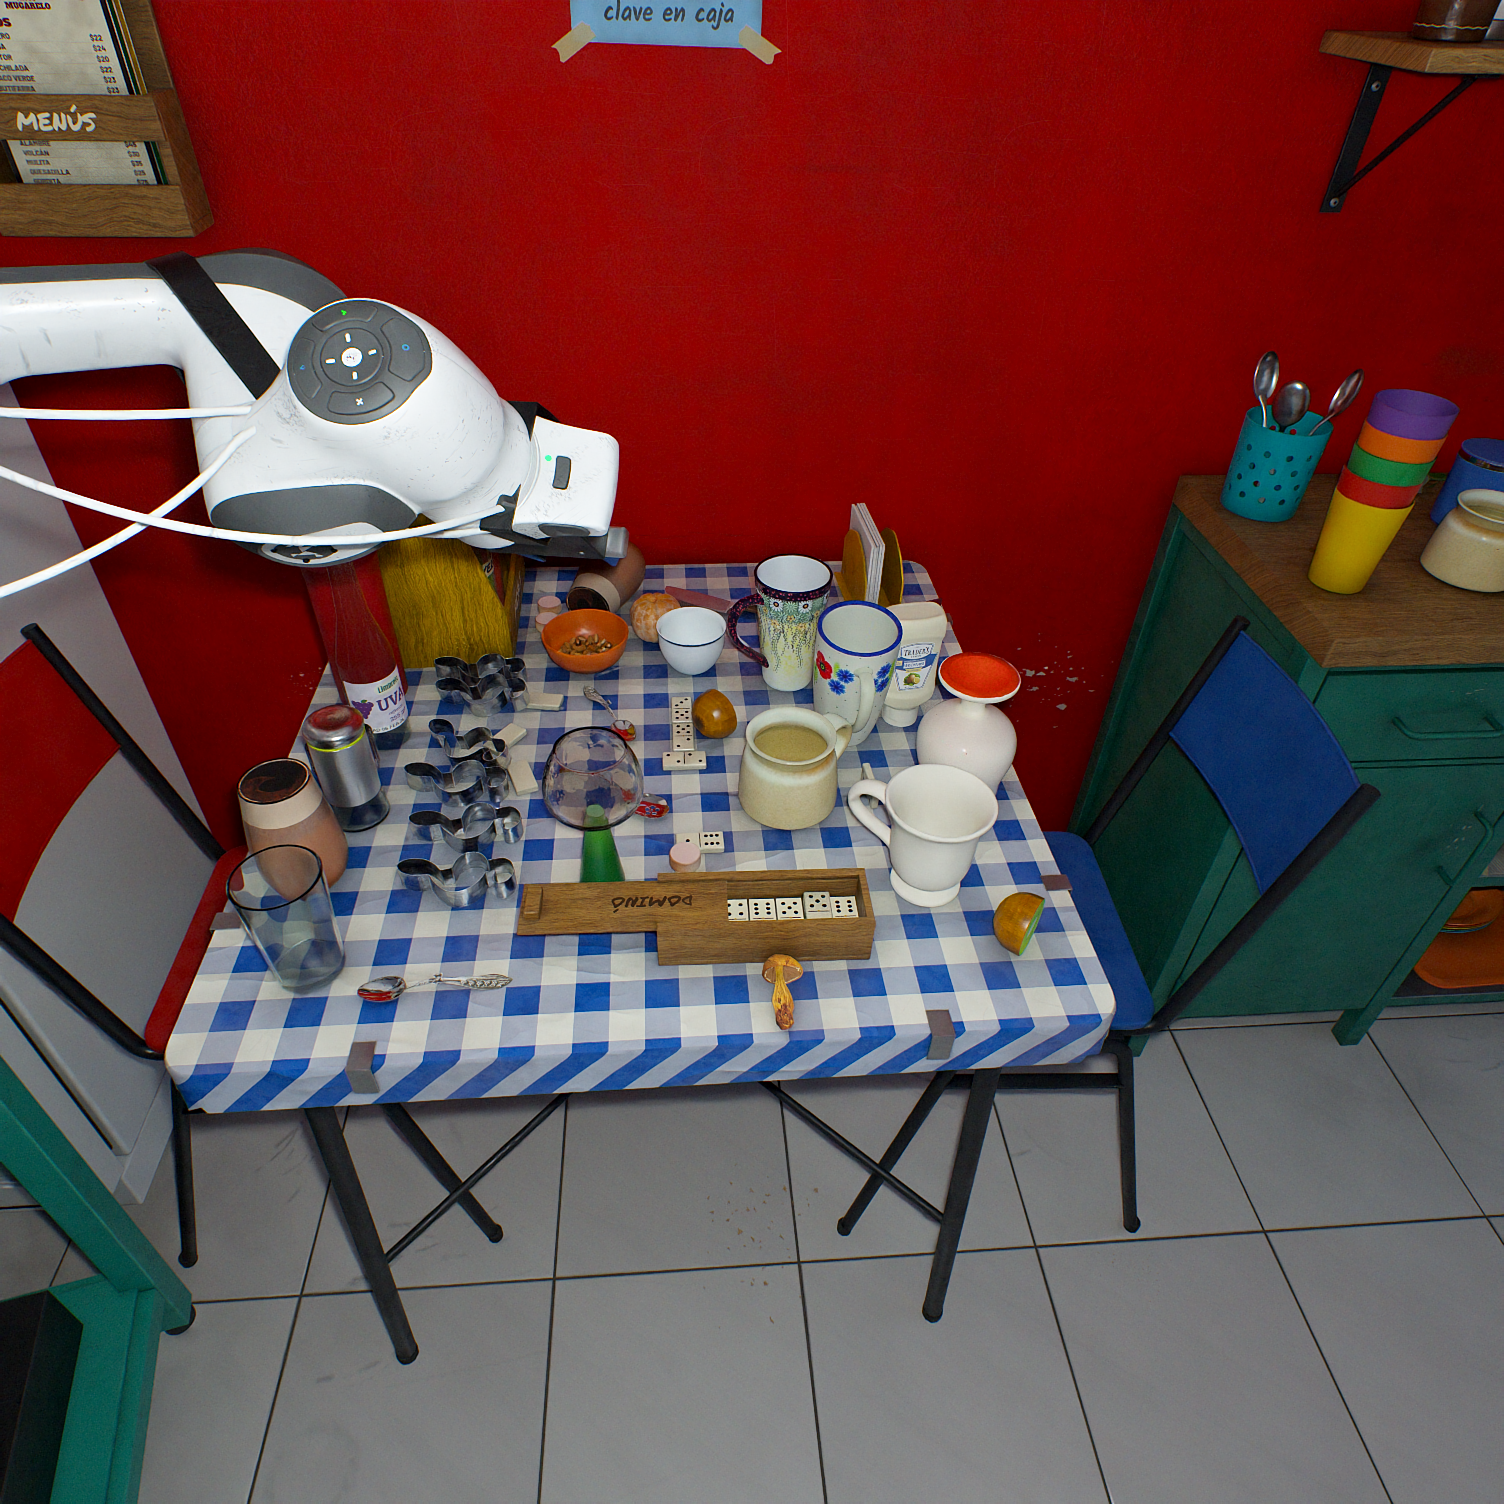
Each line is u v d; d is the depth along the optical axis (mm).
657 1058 823
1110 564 1510
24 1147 1003
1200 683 1250
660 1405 1262
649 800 1043
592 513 630
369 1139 1527
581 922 859
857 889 910
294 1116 1553
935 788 940
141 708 1447
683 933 854
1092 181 1170
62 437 1273
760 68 1076
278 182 1111
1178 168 1168
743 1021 839
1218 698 1227
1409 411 1094
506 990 858
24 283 518
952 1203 1156
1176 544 1456
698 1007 849
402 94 1067
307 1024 827
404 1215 1439
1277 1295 1380
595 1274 1383
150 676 1512
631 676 1218
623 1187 1478
